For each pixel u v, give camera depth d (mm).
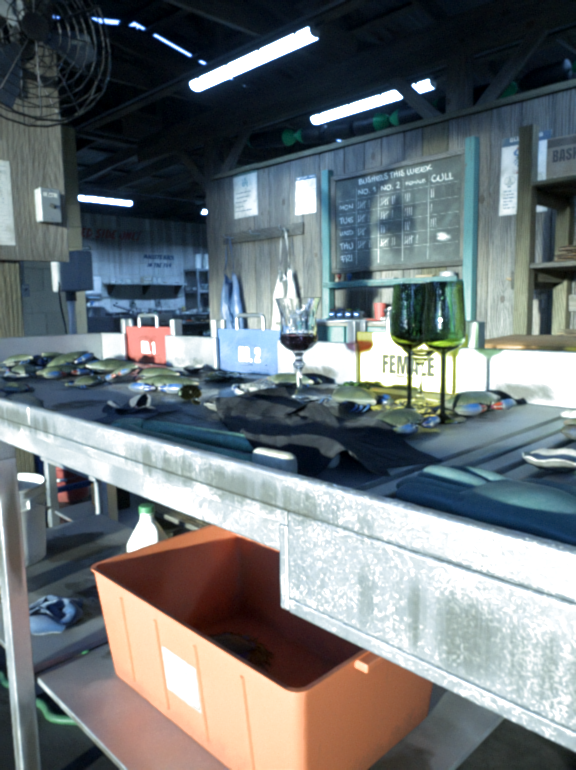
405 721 1069
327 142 8107
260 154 7313
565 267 2917
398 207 4013
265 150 7422
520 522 483
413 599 473
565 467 661
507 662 422
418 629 474
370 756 1004
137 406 1136
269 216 4943
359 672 932
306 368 1510
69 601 1505
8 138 2056
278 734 884
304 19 3622
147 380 1365
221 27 5215
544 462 661
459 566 444
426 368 1284
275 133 4969
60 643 1408
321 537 539
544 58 5870
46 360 1898
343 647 1285
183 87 4669
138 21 6069
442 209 3786
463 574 440
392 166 3999
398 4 5325
